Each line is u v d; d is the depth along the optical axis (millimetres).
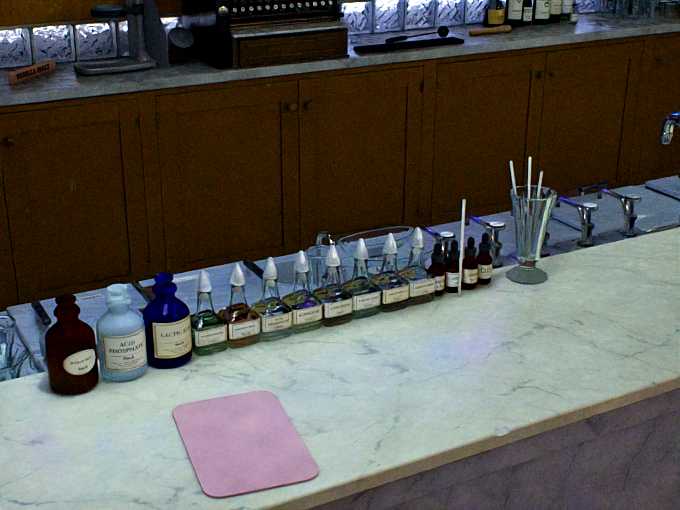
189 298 2254
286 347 1755
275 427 1508
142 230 3903
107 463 1427
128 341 1613
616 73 4817
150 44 3991
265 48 3881
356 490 1403
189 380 1647
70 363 1577
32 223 3693
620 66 4815
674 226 2723
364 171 4315
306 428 1513
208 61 3911
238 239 4131
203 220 4024
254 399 1583
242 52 3841
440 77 4330
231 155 3987
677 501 1854
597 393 1610
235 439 1477
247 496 1355
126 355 1620
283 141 4068
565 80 4680
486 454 1547
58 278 3813
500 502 1619
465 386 1630
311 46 3973
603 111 4860
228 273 2385
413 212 4505
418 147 4398
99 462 1429
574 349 1750
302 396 1600
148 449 1460
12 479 1390
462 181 4589
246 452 1446
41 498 1350
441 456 1461
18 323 2135
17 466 1419
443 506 1558
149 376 1659
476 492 1583
